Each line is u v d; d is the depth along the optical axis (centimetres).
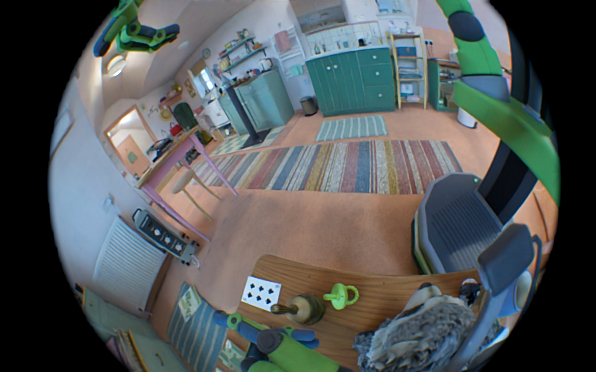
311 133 185.3
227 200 144.7
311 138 175.9
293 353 5.4
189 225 94.4
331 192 109.9
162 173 76.4
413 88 161.6
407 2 68.5
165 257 102.4
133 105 169.4
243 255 94.1
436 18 60.8
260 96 205.4
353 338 16.5
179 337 47.5
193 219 142.5
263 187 139.0
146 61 98.9
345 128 167.8
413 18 84.4
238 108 194.2
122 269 50.3
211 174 203.8
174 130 282.8
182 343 43.8
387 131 137.7
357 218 88.7
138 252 71.2
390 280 21.9
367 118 169.7
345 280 25.1
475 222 35.5
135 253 68.1
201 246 110.7
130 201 75.9
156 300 73.2
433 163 93.2
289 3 117.2
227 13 119.1
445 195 50.5
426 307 7.3
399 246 67.4
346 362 13.1
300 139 182.8
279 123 237.5
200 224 132.3
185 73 236.0
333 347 16.1
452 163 85.2
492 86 11.2
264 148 198.8
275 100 207.8
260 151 195.5
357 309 20.3
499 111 11.0
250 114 236.0
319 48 166.2
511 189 19.6
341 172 120.3
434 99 139.9
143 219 62.4
